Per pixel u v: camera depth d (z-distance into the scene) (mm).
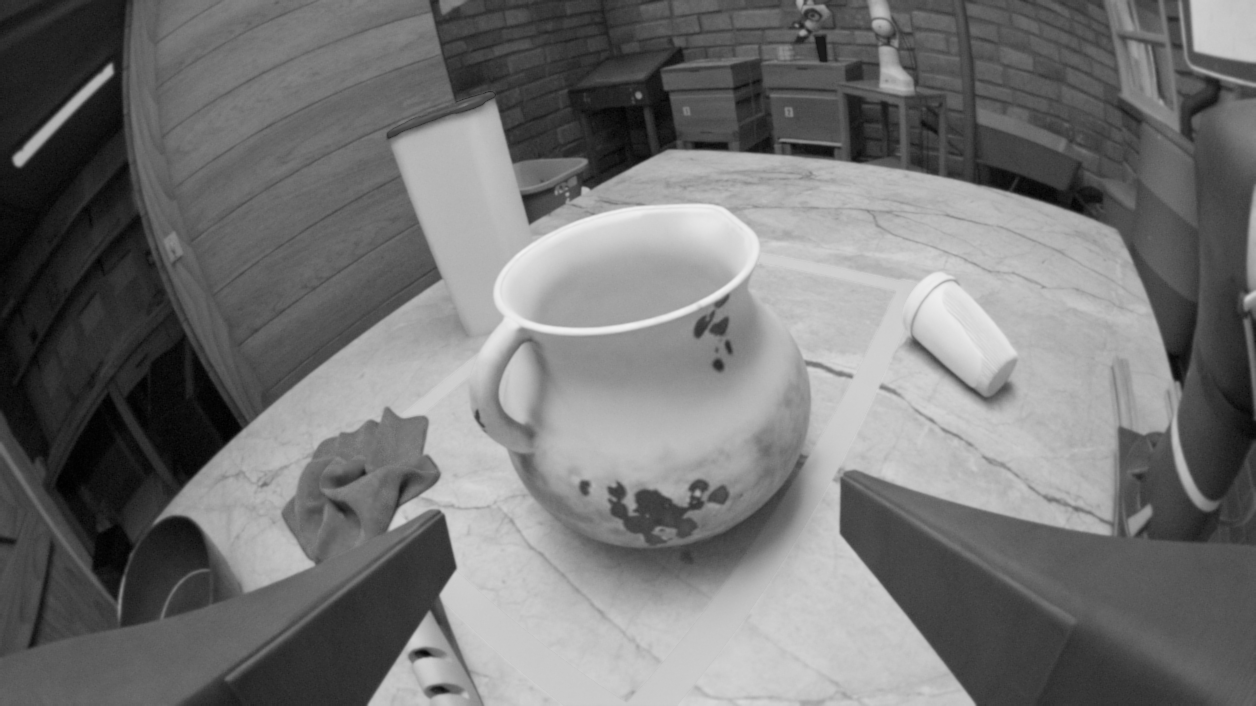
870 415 460
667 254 413
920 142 2743
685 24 3220
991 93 2153
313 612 54
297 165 753
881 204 858
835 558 348
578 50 3464
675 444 296
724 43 3160
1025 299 544
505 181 625
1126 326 432
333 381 711
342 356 773
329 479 469
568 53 3417
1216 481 83
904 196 877
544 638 339
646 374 293
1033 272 590
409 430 574
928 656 254
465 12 2598
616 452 300
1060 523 287
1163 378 328
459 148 561
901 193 891
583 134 3772
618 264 424
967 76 966
